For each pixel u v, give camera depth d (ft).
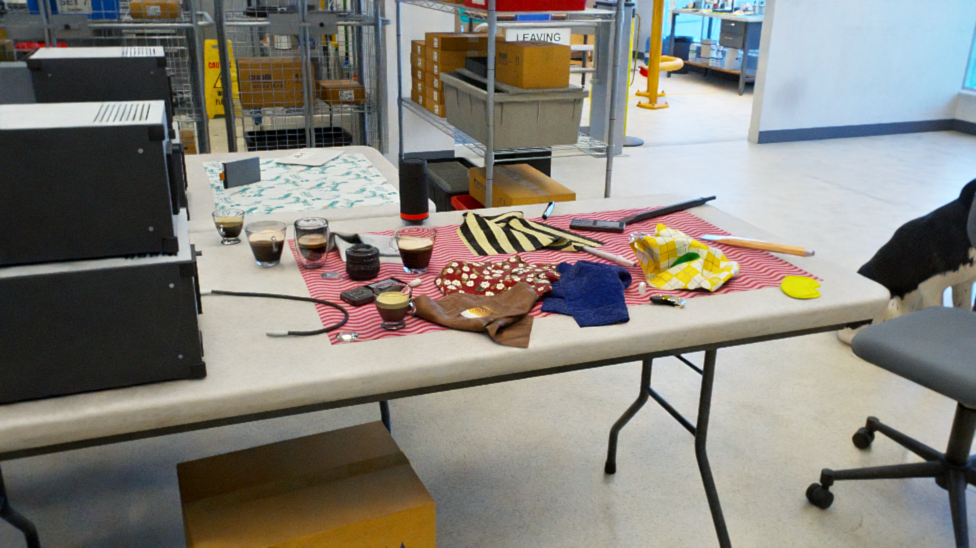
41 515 6.900
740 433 8.250
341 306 4.741
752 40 28.046
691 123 23.631
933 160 19.680
